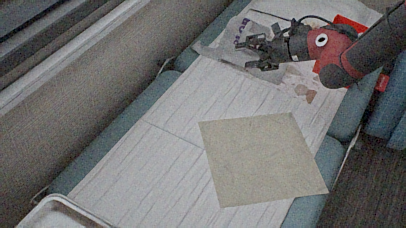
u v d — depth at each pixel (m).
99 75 1.261
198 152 1.234
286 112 1.375
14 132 1.034
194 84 1.429
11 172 1.081
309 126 1.339
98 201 1.099
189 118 1.322
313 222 1.121
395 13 0.930
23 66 0.975
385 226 2.055
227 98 1.395
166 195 1.128
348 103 1.428
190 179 1.168
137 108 1.339
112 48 1.266
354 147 1.309
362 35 1.018
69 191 1.117
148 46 1.454
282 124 1.333
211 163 1.209
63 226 0.911
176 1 1.506
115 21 1.149
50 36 1.001
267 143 1.275
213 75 1.469
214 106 1.366
